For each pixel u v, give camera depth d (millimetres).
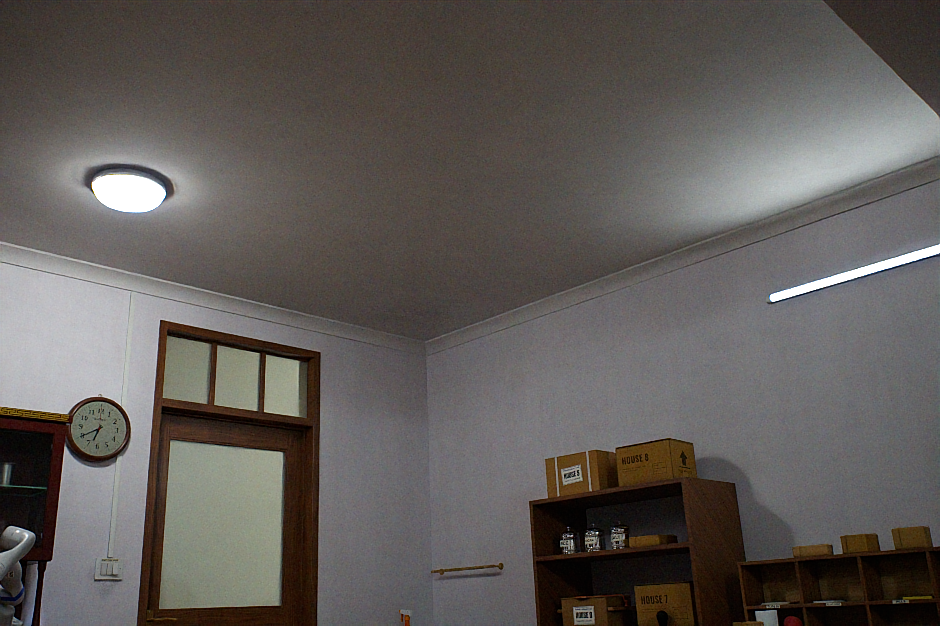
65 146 3343
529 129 3370
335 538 5091
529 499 5072
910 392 3674
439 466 5682
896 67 2590
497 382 5451
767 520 4013
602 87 3119
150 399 4519
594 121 3335
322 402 5283
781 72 3078
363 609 5098
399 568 5361
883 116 3391
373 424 5516
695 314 4511
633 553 4072
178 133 3289
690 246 4526
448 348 5842
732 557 3959
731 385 4282
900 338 3747
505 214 4082
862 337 3866
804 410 3990
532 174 3719
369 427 5487
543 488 5013
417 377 5890
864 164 3762
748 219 4253
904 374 3706
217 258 4428
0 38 2721
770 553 3972
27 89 2982
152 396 4531
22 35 2711
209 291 4848
